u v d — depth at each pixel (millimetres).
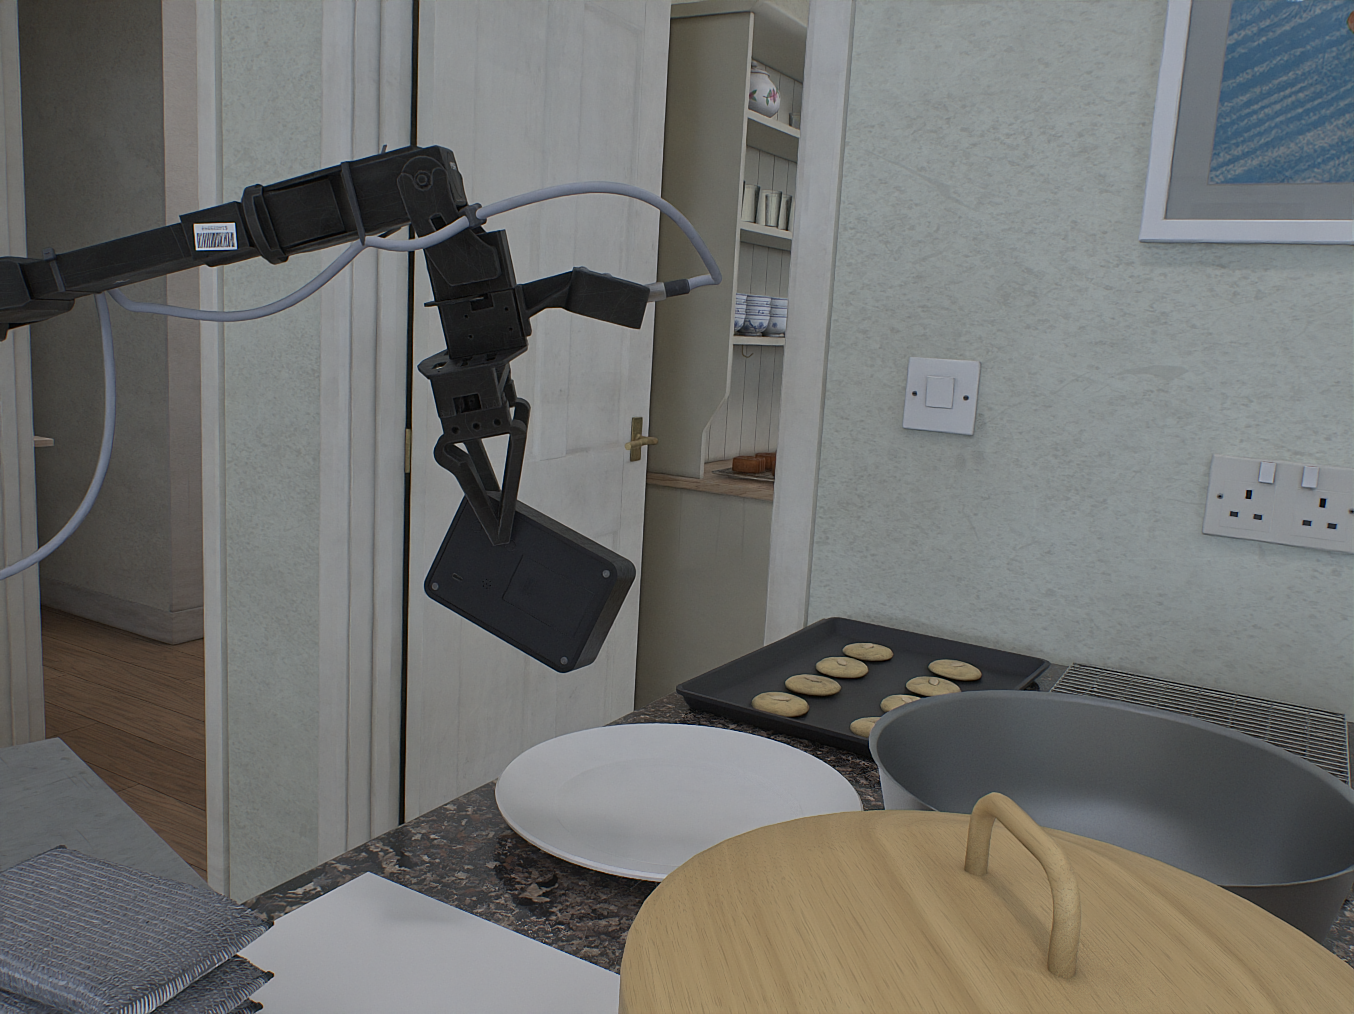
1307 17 1093
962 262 1296
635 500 2582
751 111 2696
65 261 639
